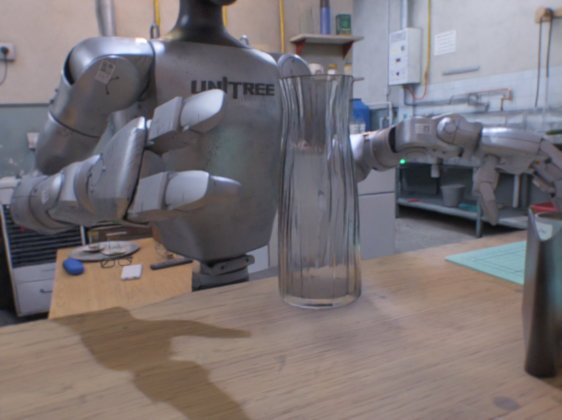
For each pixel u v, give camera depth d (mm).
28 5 2566
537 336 281
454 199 4287
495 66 4243
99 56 501
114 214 343
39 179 515
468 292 430
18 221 526
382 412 257
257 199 636
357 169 752
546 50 3779
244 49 615
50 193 451
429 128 643
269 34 3183
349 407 262
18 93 2613
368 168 763
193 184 282
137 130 348
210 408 267
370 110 6086
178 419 258
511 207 4197
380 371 299
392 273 494
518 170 642
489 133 618
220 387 288
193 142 336
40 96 2661
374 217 3097
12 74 2586
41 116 2679
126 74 517
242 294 450
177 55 544
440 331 353
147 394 284
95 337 367
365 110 5812
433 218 4810
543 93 3840
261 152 624
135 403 275
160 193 302
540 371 283
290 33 3247
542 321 279
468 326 359
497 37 4188
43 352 345
